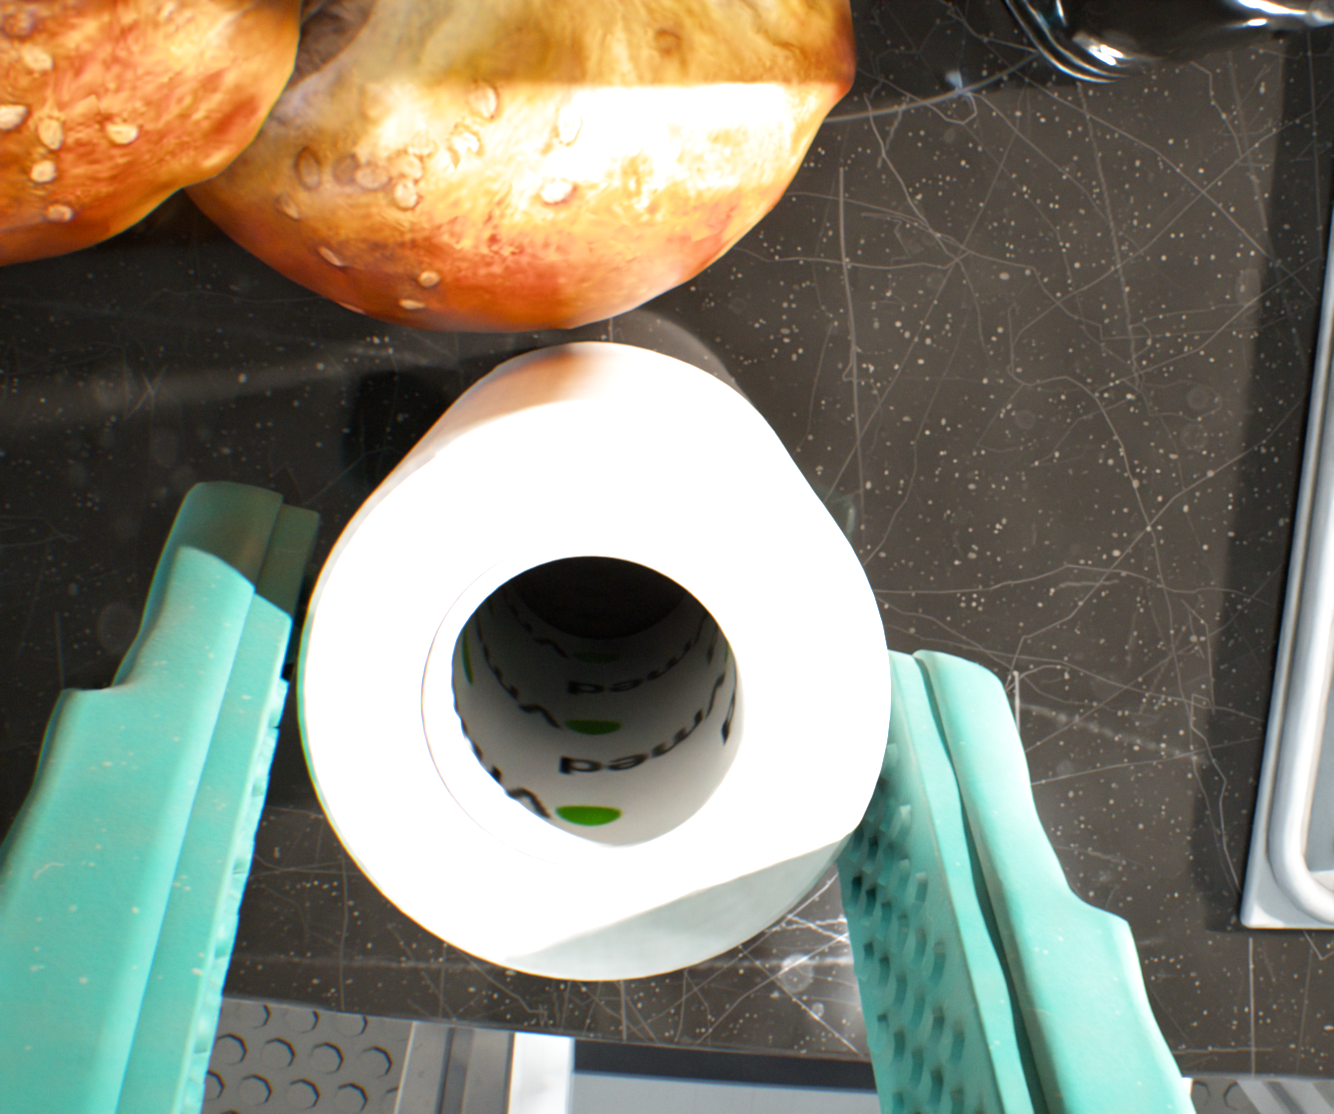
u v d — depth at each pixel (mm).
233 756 121
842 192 214
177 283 202
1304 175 223
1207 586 229
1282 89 221
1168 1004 237
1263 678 232
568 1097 901
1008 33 214
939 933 138
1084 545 225
